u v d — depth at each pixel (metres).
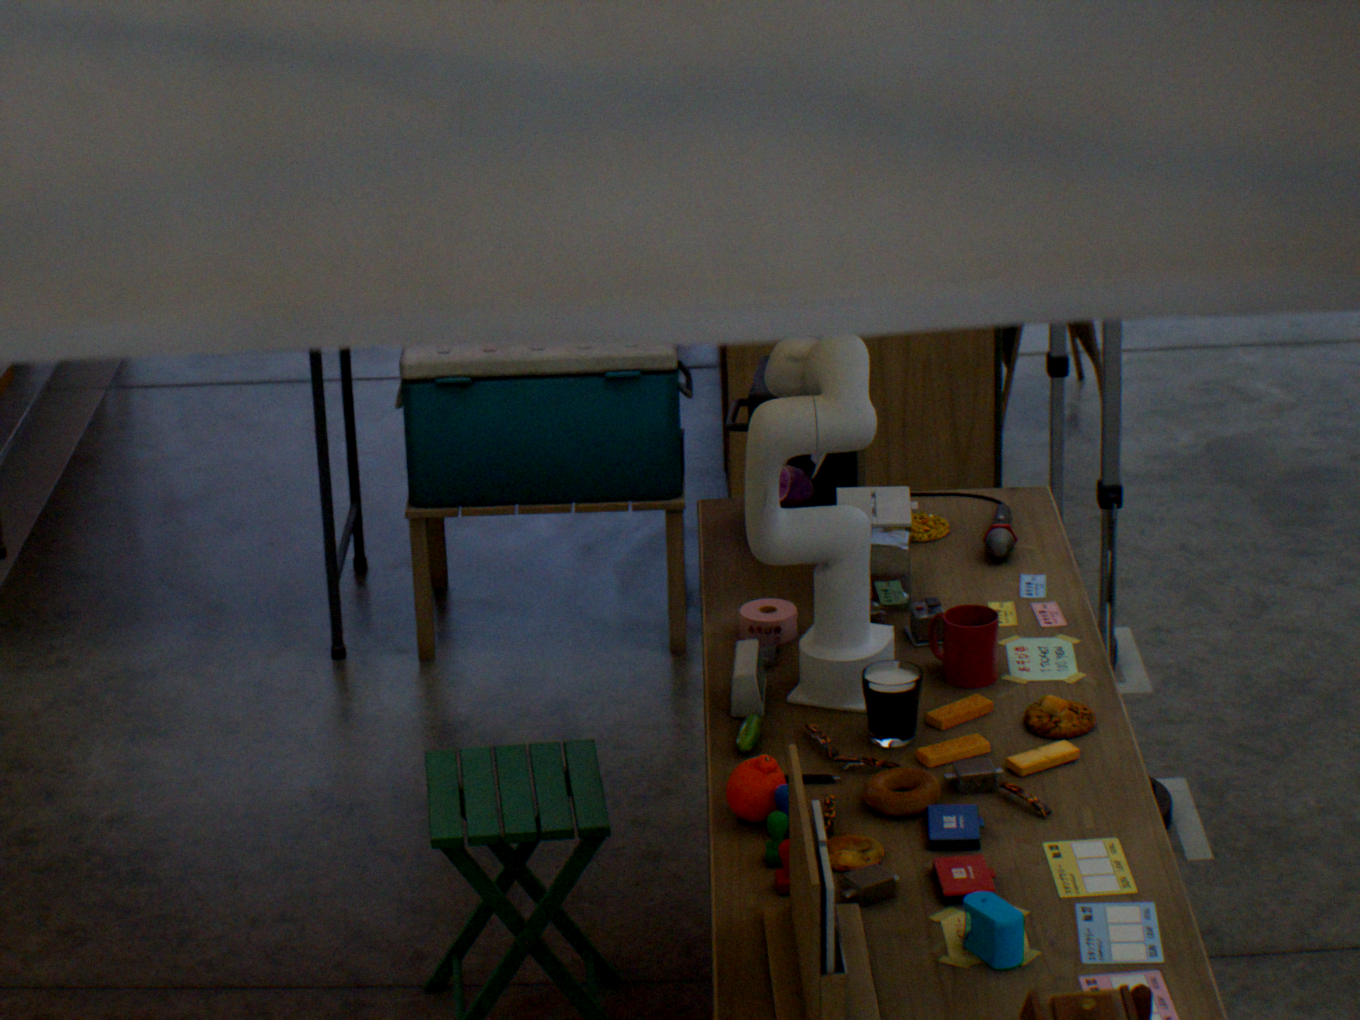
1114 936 3.401
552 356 5.820
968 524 4.699
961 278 1.728
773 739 4.003
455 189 1.744
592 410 5.842
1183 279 1.717
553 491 5.900
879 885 3.533
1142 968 3.325
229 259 1.768
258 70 1.732
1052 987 3.306
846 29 1.689
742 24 1.695
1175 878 3.524
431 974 4.758
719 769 3.927
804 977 3.282
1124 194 1.701
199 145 1.748
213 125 1.744
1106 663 4.147
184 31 1.728
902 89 1.696
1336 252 1.705
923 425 5.853
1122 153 1.693
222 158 1.749
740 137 1.714
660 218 1.733
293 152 1.745
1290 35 1.668
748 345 5.836
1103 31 1.675
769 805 3.736
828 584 4.053
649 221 1.734
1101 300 1.724
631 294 1.748
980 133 1.699
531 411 5.854
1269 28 1.668
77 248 1.776
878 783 3.778
